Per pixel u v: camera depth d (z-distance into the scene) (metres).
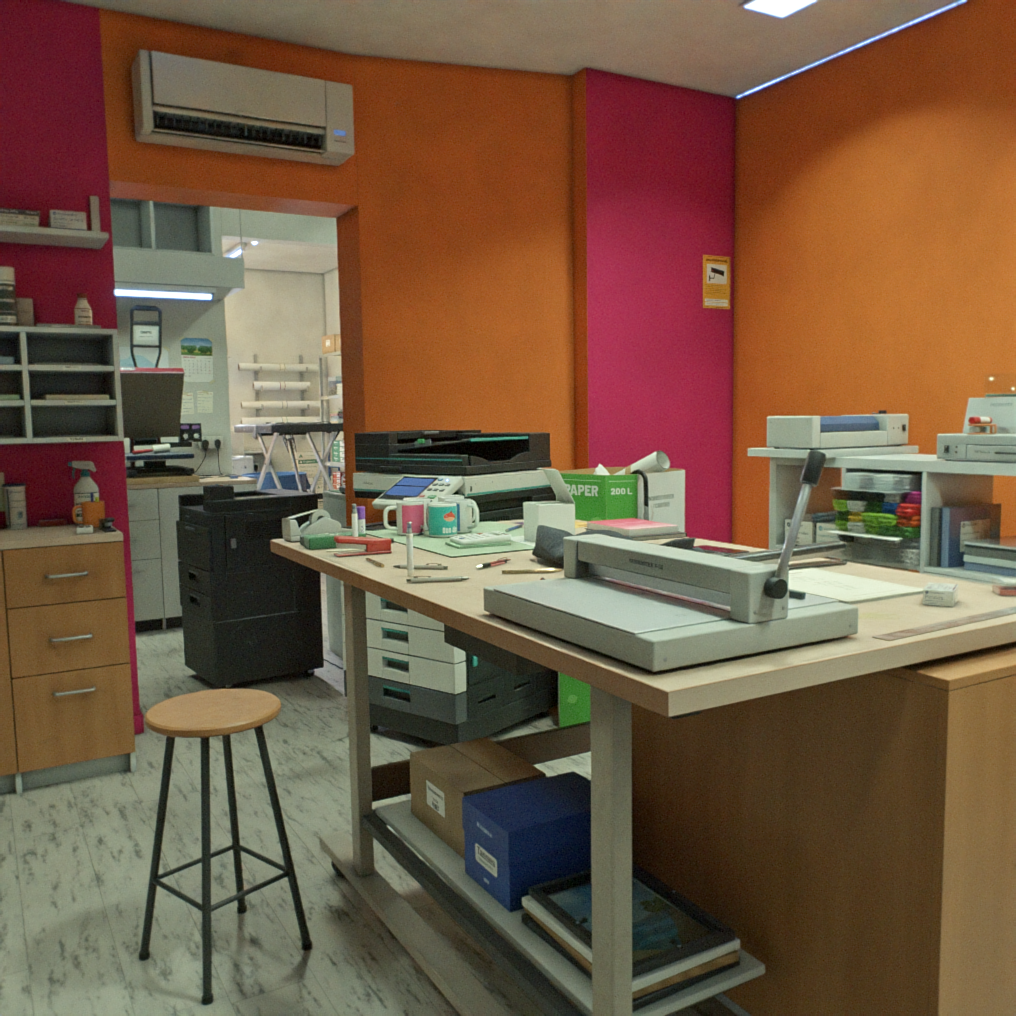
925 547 3.314
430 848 2.197
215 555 4.384
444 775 2.222
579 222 4.466
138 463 6.383
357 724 2.403
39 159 3.581
